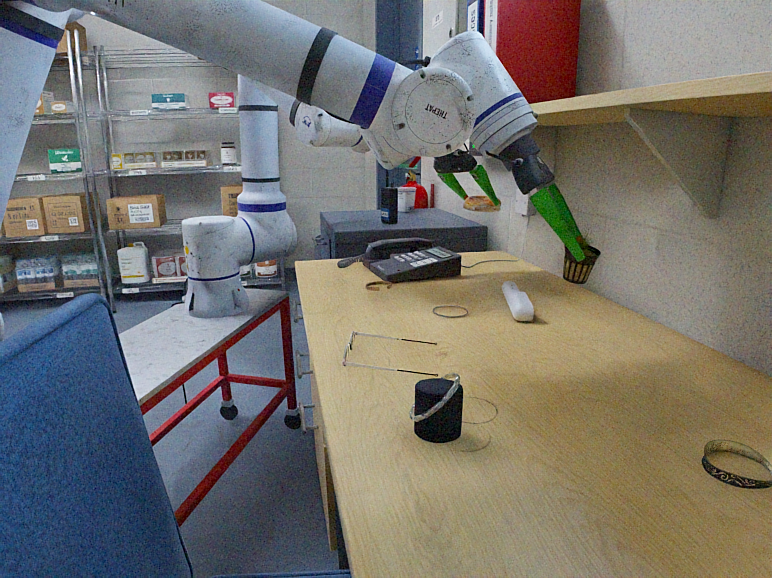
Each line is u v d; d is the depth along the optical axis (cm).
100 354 45.2
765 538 35.4
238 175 351.2
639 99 56.3
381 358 71.6
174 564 54.8
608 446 49.3
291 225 154.7
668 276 83.2
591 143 101.9
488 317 88.9
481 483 44.2
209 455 163.4
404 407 57.8
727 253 70.5
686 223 78.2
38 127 309.0
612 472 45.1
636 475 44.5
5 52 55.8
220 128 338.6
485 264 130.0
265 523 132.8
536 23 94.9
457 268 116.7
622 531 37.6
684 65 74.8
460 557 35.7
